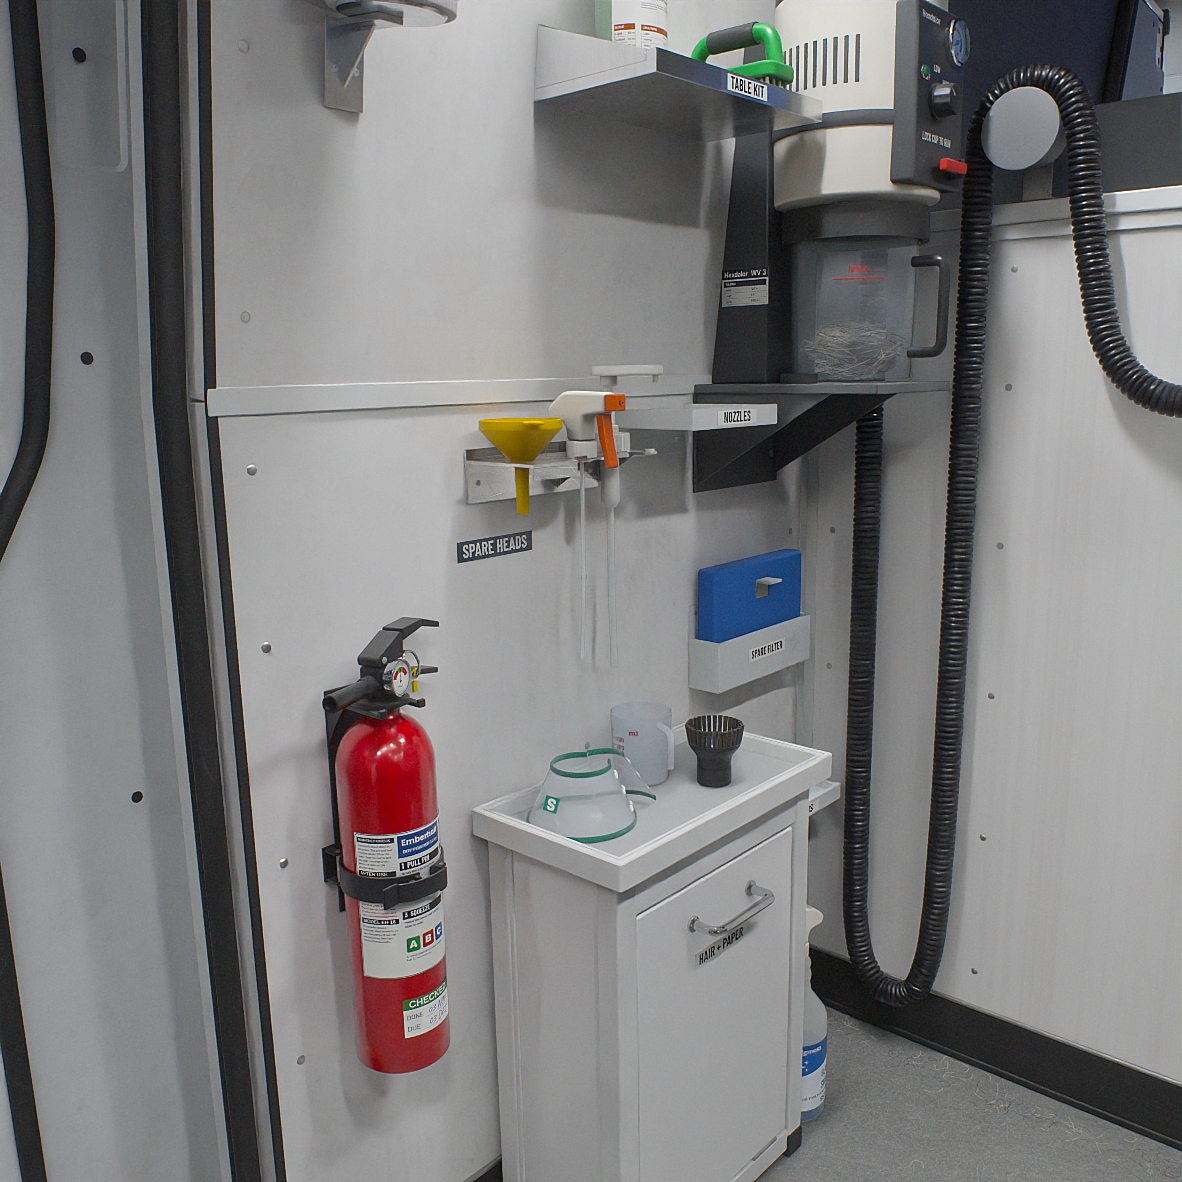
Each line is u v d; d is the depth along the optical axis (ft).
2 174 2.887
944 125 4.063
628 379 4.269
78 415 3.191
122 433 3.295
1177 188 4.052
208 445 3.005
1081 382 4.437
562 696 4.222
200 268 2.893
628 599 4.451
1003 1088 5.080
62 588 3.217
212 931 3.287
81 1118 3.452
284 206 3.015
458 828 3.892
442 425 3.616
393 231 3.303
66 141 2.998
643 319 4.262
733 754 4.556
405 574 3.575
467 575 3.779
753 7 4.303
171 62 2.738
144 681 3.443
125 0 3.009
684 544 4.689
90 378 3.195
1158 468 4.294
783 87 3.881
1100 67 7.051
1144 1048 4.694
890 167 3.980
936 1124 4.848
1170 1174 4.498
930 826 5.013
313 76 2.984
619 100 3.585
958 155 4.179
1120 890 4.659
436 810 3.385
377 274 3.298
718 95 3.539
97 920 3.418
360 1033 3.445
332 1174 3.645
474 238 3.542
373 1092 3.739
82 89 2.996
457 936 3.953
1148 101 6.441
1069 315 4.426
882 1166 4.598
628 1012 3.656
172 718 3.360
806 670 5.551
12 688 3.143
